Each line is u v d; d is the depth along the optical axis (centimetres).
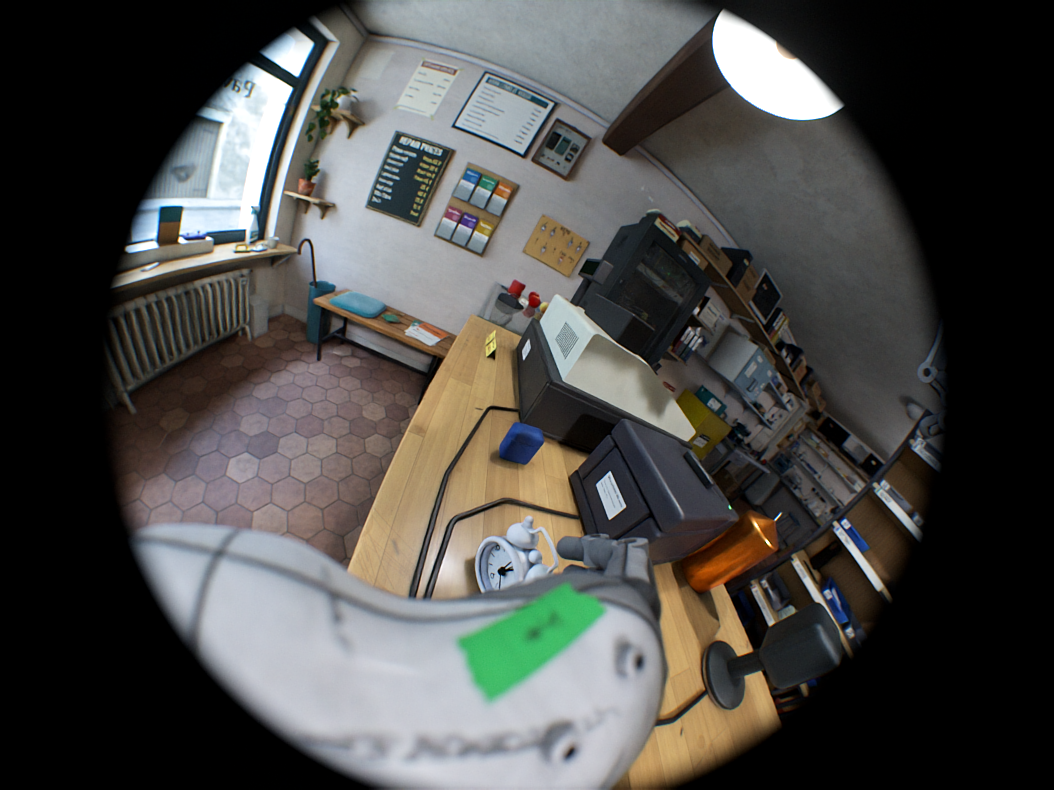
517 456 30.1
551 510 26.6
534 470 31.8
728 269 131.2
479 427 33.6
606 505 25.0
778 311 150.9
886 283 43.4
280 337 133.3
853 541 36.8
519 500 25.7
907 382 57.1
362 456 110.5
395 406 151.8
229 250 74.1
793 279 118.2
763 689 10.4
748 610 72.3
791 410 271.6
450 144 110.3
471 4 36.1
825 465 233.5
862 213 34.8
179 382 60.6
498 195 130.0
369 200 121.8
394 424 139.6
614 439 28.5
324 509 79.0
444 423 30.7
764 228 102.1
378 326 132.7
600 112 97.5
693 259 123.7
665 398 37.8
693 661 14.6
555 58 64.9
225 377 84.6
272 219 100.5
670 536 18.7
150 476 30.8
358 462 106.5
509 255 153.3
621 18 30.8
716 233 141.8
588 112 99.8
